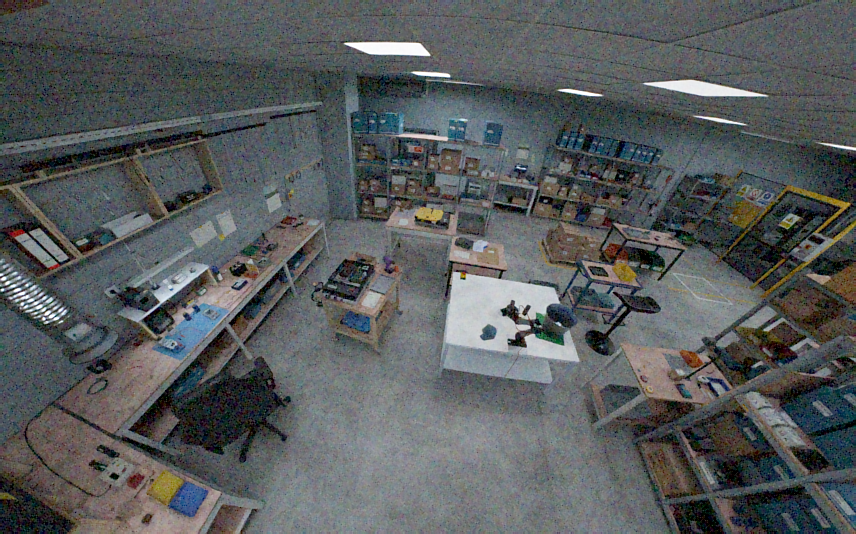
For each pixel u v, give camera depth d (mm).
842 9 380
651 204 5839
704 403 1589
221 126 2433
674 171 4851
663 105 2821
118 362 1697
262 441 1999
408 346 3007
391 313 3116
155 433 1754
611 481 1847
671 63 1024
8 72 1019
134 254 1719
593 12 674
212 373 2255
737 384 2246
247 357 2618
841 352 1532
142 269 1847
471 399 2489
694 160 4968
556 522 1636
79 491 1063
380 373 2687
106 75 1418
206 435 1273
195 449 1866
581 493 1787
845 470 837
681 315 3613
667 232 5808
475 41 1282
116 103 1513
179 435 1166
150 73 1672
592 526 1605
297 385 2477
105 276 1646
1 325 1142
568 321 2262
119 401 1469
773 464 1267
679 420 1702
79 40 1064
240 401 1375
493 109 5418
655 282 4347
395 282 2780
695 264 5046
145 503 1077
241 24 1028
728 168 4860
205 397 1153
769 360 2018
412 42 1415
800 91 955
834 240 3175
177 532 1010
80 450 1208
